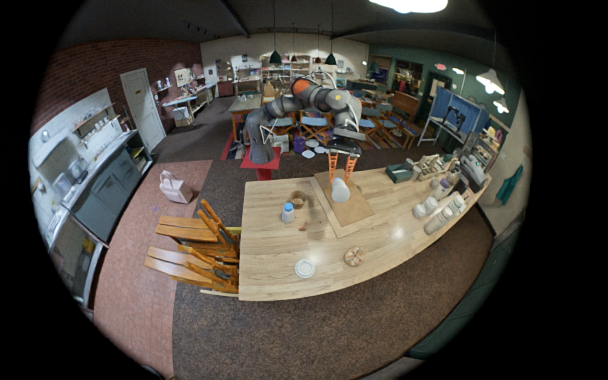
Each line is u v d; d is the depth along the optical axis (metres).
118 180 1.431
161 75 3.034
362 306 0.741
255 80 6.008
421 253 0.976
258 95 3.407
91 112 1.045
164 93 3.328
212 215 0.564
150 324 0.391
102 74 1.093
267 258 0.521
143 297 0.614
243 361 0.359
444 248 0.875
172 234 0.560
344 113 0.549
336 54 5.995
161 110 3.281
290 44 5.657
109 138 1.556
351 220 0.636
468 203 0.499
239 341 0.537
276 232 0.622
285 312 0.803
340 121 0.556
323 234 0.601
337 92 0.558
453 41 1.043
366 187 0.809
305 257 0.519
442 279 0.584
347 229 0.603
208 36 4.215
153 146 2.995
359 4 1.611
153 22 1.419
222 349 0.435
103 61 1.005
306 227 0.637
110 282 0.514
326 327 0.644
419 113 3.803
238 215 1.668
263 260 0.513
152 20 1.322
